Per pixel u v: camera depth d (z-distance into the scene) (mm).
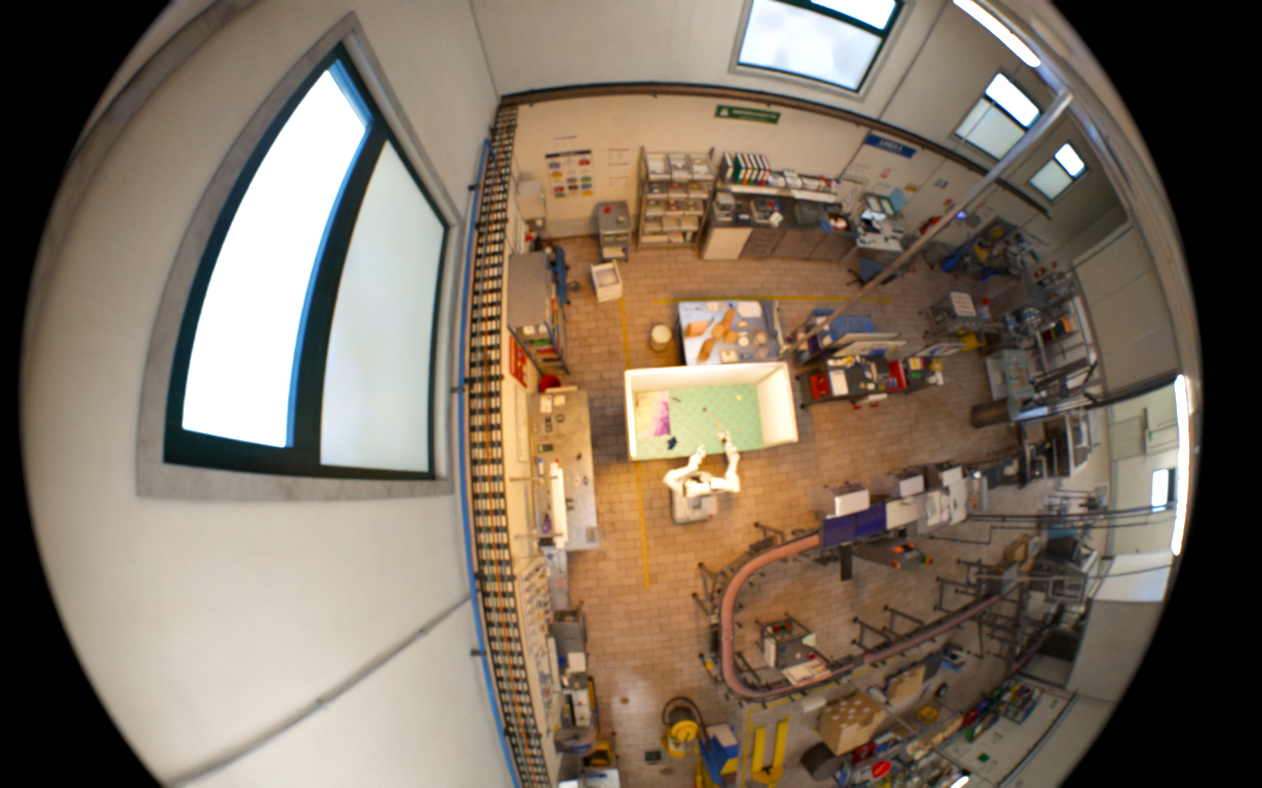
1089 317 2355
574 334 5113
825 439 4764
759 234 4628
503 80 2574
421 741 919
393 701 882
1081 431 2798
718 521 4577
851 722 3134
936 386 4893
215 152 351
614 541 4550
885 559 3297
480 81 2248
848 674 3249
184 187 295
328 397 1030
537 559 3509
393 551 1197
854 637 4112
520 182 3734
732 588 3575
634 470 4732
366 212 1209
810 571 4387
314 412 931
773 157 3769
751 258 5350
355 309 1198
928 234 1550
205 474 434
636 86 2756
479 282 2315
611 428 4845
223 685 280
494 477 2047
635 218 5081
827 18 1698
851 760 3287
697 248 5385
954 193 3594
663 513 4614
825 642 4132
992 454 4462
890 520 3644
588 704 3792
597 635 4284
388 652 975
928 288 5291
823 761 3169
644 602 4375
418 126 1408
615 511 4629
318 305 952
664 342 4695
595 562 4496
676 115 3214
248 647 414
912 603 4151
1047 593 3017
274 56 378
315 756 416
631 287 5251
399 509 1301
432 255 1905
